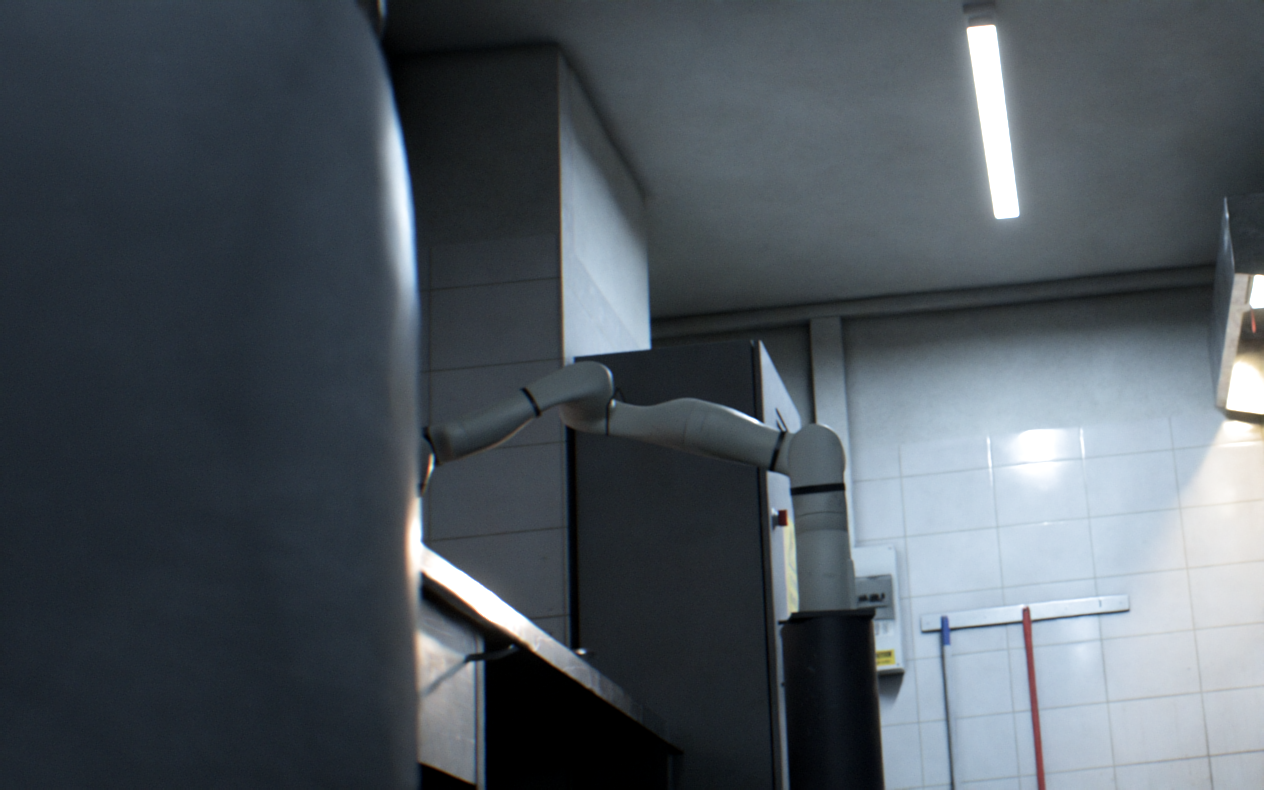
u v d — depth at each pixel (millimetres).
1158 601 6457
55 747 1025
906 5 4903
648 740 4254
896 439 6618
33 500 1055
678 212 5903
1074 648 6409
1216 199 6242
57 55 1136
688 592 4494
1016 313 6757
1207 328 6745
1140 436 6627
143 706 1059
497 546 4503
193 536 1104
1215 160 5964
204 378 1134
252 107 1211
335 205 1254
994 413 6648
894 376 6686
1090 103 5517
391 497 1266
